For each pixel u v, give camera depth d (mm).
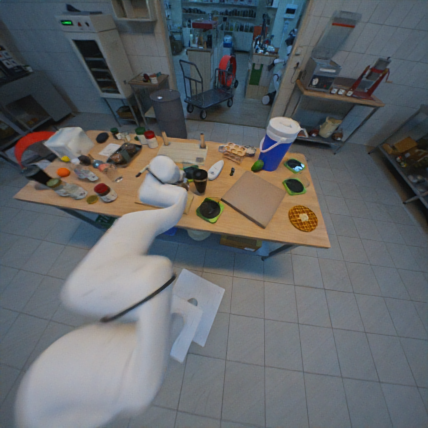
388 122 2327
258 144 2553
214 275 1371
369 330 1158
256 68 3108
